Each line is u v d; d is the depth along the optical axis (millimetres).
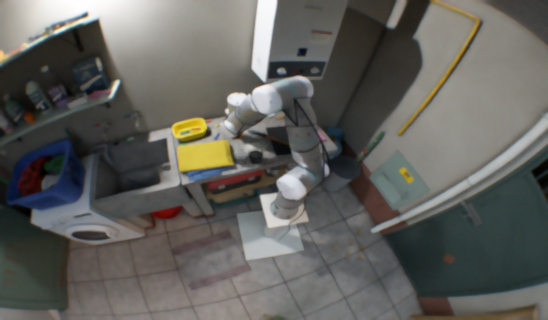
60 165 821
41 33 286
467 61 659
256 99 567
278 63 915
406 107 1217
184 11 654
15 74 390
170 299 1249
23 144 738
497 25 353
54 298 778
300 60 939
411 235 1466
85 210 858
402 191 1477
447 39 693
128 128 1155
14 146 689
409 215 1365
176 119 1273
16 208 878
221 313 1242
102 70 687
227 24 803
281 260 1602
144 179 1343
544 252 332
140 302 1167
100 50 631
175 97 1112
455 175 994
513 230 594
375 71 1335
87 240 1144
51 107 635
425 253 1319
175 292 1299
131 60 772
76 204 864
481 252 800
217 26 796
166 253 1508
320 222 1865
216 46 907
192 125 1308
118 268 1320
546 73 241
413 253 1454
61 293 897
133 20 583
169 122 1270
